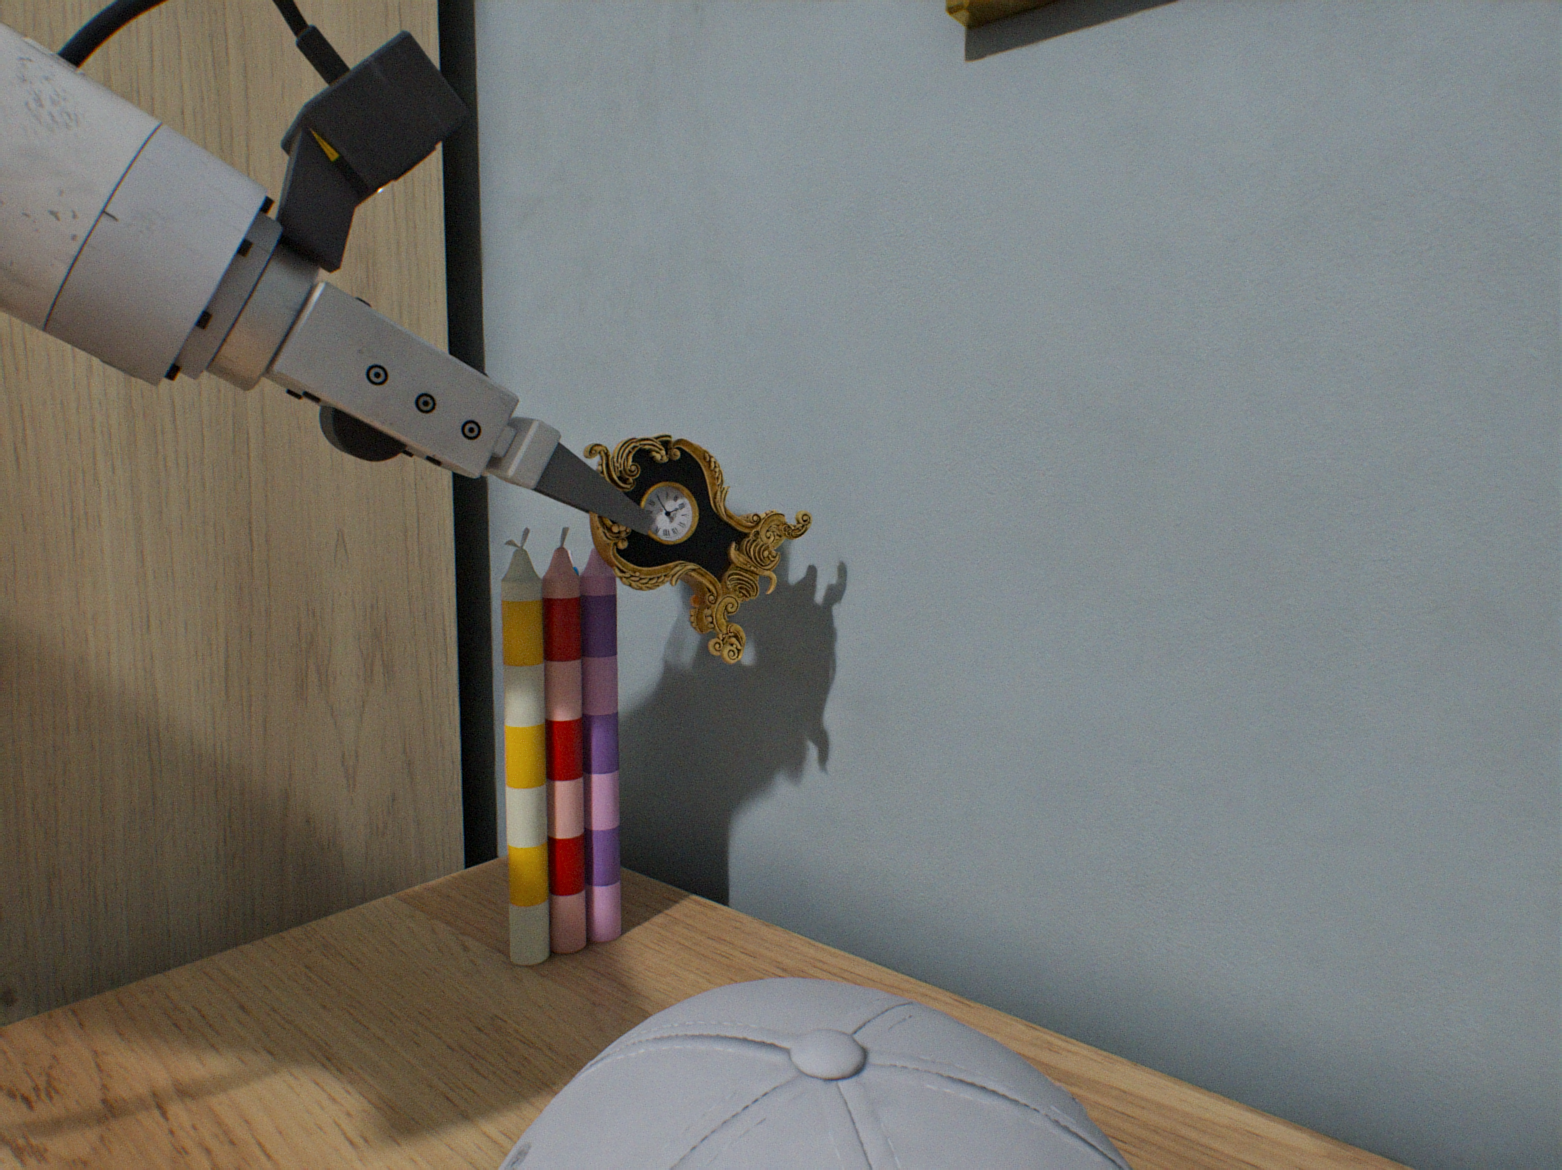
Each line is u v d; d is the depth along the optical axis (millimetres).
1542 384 324
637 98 583
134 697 541
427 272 656
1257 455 382
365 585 639
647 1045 230
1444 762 351
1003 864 468
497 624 720
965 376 460
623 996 447
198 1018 427
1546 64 317
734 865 583
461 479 735
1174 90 390
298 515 602
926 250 467
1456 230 336
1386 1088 371
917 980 464
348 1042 410
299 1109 366
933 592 480
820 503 520
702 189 556
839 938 536
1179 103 390
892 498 491
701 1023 230
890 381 486
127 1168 334
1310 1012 386
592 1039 413
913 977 507
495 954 486
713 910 538
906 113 468
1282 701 383
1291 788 384
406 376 349
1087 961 444
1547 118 318
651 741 622
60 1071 388
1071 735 440
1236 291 382
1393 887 364
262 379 580
